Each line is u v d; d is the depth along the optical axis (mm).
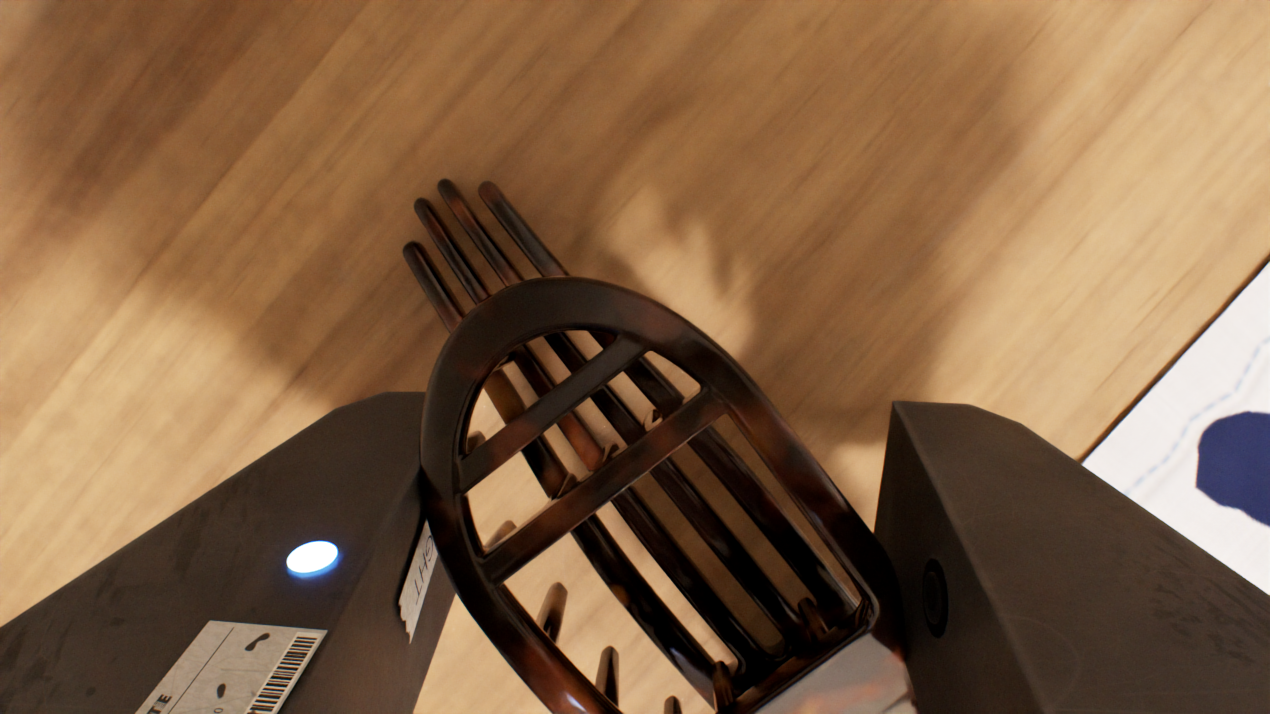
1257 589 75
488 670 137
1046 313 131
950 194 129
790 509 134
